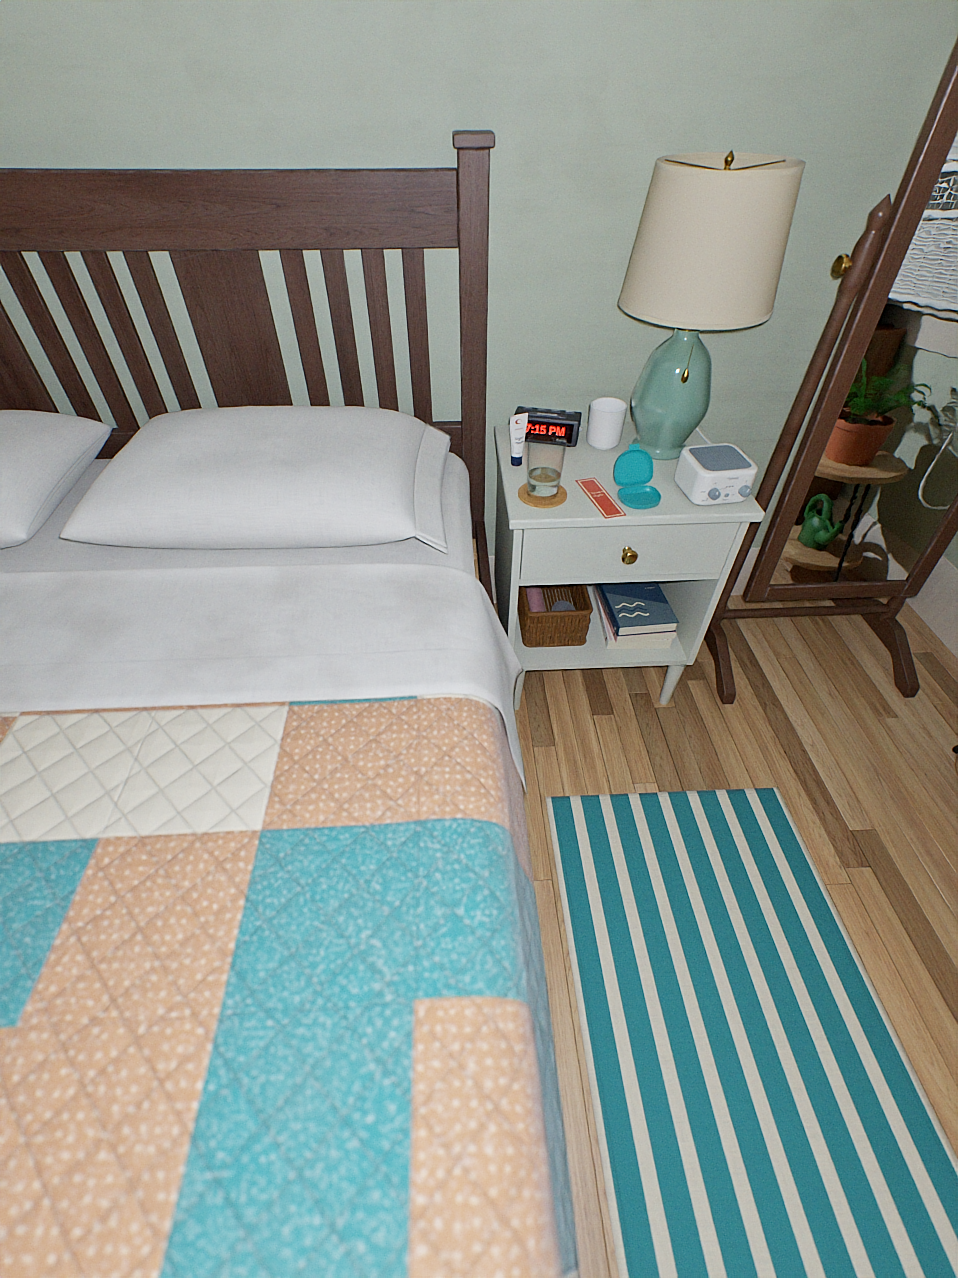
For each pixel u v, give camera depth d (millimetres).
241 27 969
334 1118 509
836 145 1112
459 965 588
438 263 1213
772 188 898
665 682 1523
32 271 1195
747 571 1828
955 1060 1021
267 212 1091
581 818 1335
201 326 1229
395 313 1276
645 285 1027
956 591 1689
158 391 1322
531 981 698
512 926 639
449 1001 565
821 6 985
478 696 841
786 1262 850
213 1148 496
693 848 1284
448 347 1330
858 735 1502
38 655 893
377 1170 484
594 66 1019
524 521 1112
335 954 601
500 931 624
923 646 1728
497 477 1491
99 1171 487
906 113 1085
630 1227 873
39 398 1320
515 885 692
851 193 1165
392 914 626
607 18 981
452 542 1127
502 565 1434
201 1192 478
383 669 869
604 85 1037
